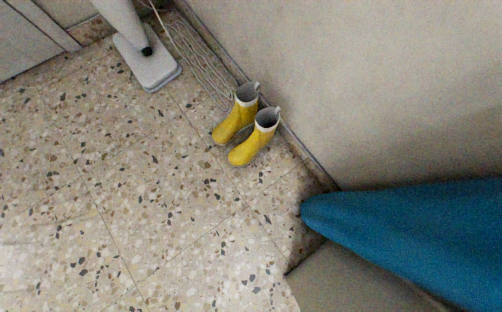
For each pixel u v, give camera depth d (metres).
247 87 0.505
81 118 0.655
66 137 0.637
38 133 0.639
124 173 0.608
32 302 0.515
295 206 0.588
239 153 0.572
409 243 0.172
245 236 0.565
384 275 0.317
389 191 0.252
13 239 0.554
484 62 0.158
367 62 0.245
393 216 0.199
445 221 0.148
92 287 0.526
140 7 0.735
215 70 0.712
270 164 0.622
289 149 0.636
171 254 0.550
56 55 0.720
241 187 0.601
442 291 0.158
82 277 0.532
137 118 0.658
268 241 0.562
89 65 0.710
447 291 0.150
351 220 0.277
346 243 0.317
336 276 0.394
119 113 0.662
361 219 0.250
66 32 0.663
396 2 0.184
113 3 0.486
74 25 0.665
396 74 0.223
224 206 0.586
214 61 0.722
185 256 0.549
